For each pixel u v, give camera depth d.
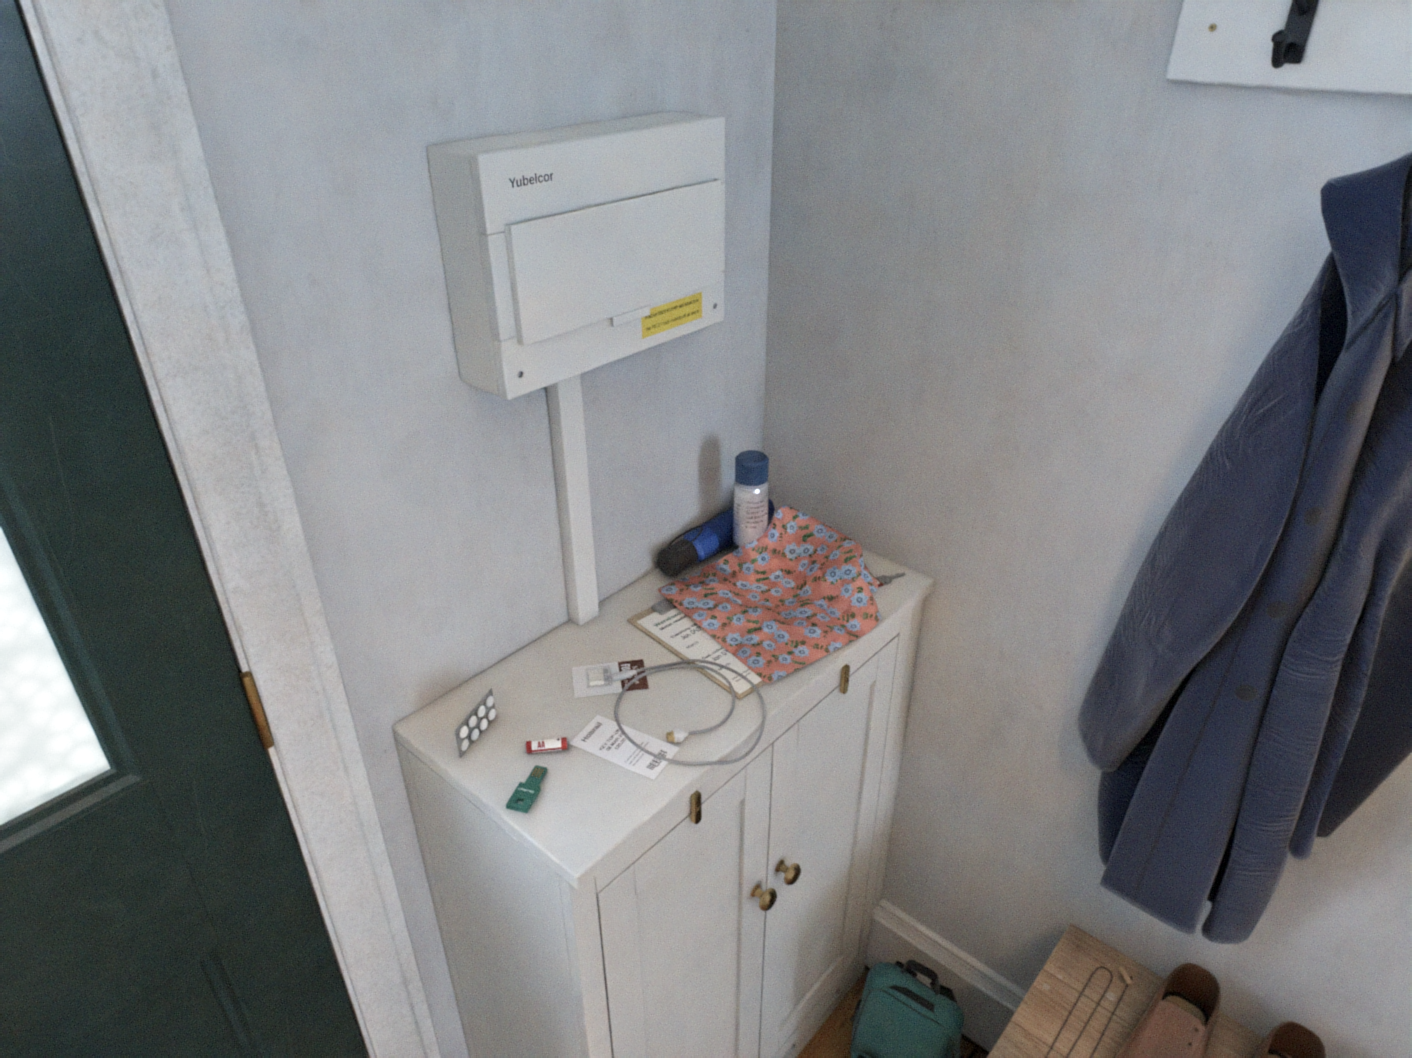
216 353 0.824
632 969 1.146
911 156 1.192
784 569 1.429
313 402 0.932
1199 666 1.086
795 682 1.219
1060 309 1.141
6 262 0.708
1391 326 0.829
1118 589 1.235
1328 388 0.889
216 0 0.751
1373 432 0.901
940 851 1.665
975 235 1.177
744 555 1.425
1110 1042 1.316
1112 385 1.135
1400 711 1.039
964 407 1.283
